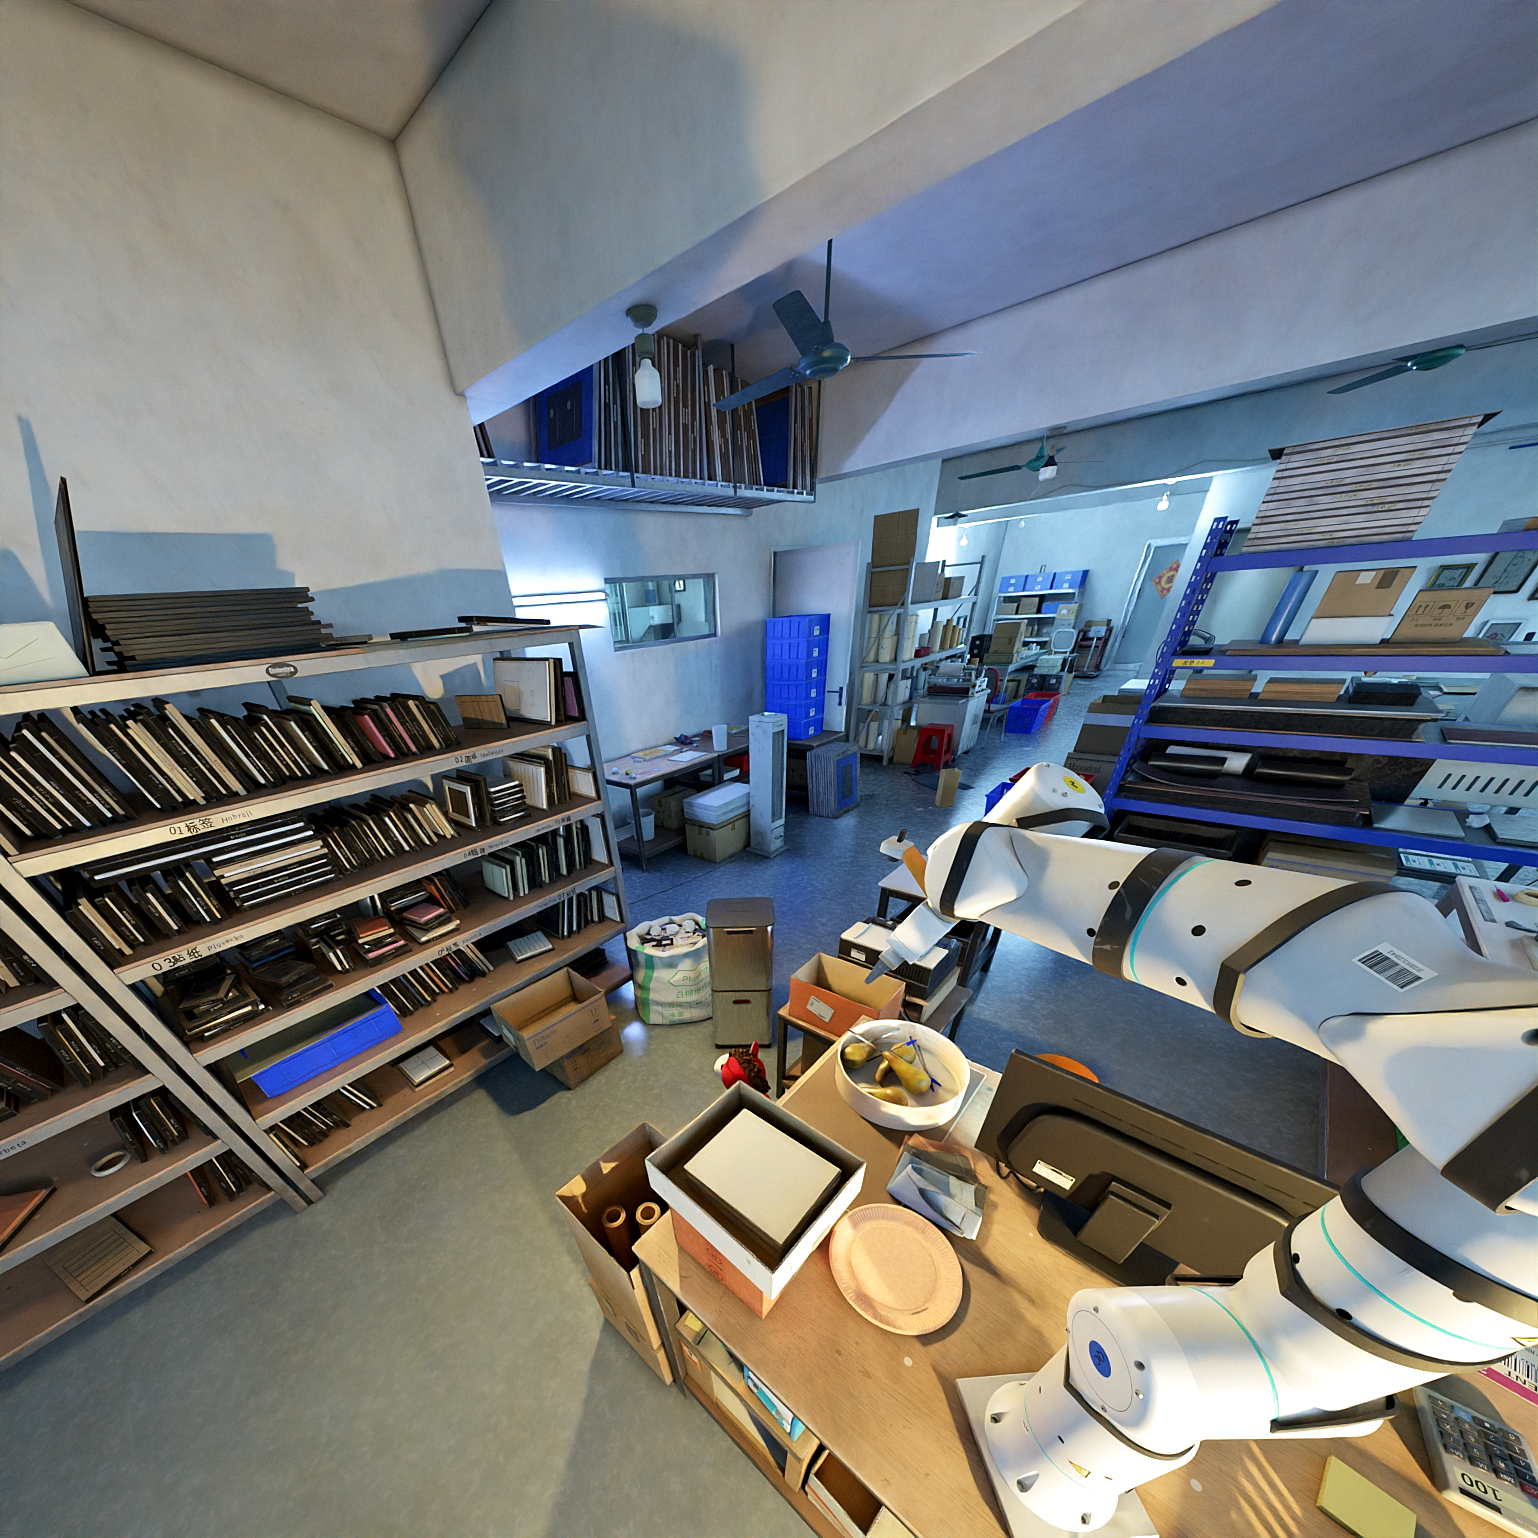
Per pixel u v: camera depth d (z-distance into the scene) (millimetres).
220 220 1562
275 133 1575
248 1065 1847
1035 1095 916
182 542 1736
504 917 2263
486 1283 1819
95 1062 1579
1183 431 5725
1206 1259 825
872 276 2738
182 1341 1736
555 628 1921
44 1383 1664
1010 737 7329
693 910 3895
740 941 2262
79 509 1572
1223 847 3375
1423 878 3143
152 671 1291
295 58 1464
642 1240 1012
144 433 1605
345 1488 1410
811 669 4982
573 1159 2204
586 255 1511
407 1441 1482
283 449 1820
